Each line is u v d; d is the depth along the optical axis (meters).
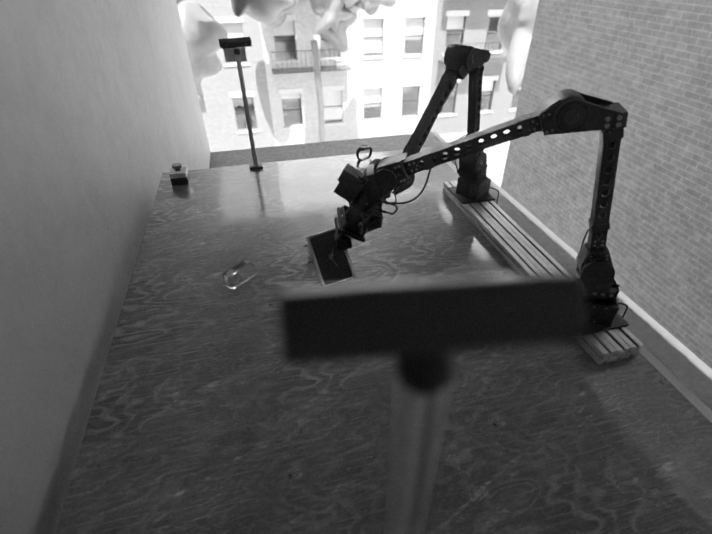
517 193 8.227
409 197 1.738
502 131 0.873
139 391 0.966
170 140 2.501
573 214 6.808
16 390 0.762
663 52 4.922
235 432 0.885
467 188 1.623
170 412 0.923
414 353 0.167
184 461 0.834
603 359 1.027
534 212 7.797
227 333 1.114
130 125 1.736
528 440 0.874
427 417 0.215
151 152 2.009
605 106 0.840
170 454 0.846
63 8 1.244
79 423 0.961
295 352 0.162
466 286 0.167
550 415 0.922
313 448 0.858
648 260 5.571
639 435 0.885
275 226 1.549
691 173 4.828
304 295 0.161
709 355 4.958
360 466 0.828
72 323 1.003
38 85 1.022
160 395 0.958
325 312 0.162
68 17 1.270
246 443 0.866
